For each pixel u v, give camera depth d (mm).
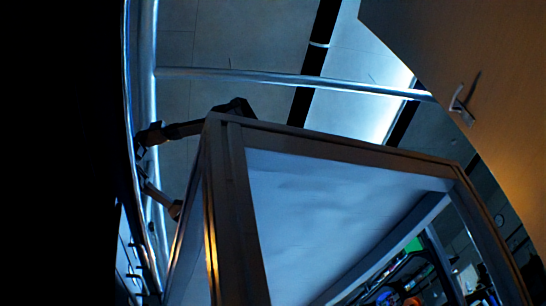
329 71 3064
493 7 777
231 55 2768
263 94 3120
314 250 651
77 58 404
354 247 681
